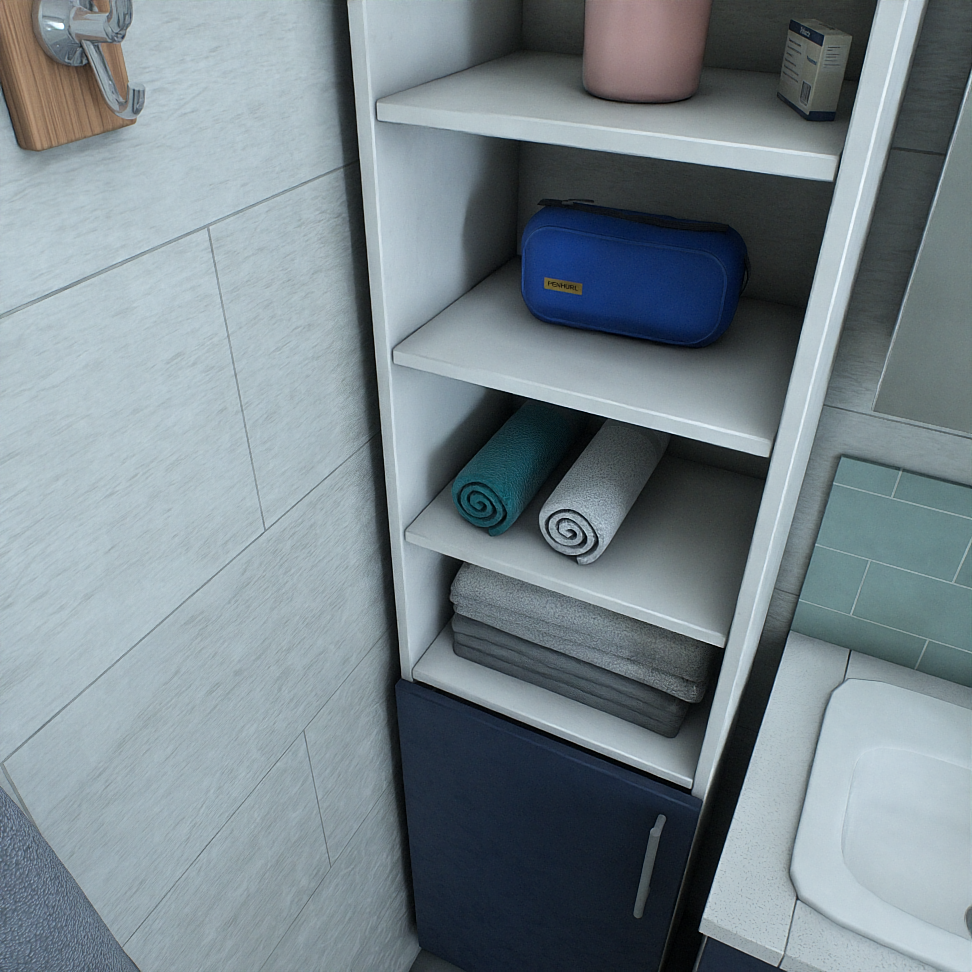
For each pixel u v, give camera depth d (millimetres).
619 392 790
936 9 776
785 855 938
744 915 883
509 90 757
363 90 719
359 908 1313
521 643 1080
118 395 615
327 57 720
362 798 1210
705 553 966
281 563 865
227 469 749
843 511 1082
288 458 827
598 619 1017
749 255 946
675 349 862
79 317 567
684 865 1057
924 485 1015
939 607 1091
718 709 914
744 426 743
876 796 1083
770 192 901
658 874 1090
